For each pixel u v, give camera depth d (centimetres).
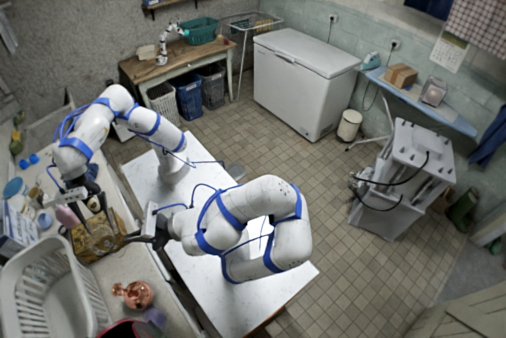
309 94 212.7
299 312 151.0
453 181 114.0
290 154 241.0
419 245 175.9
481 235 161.3
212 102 288.5
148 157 118.9
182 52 221.3
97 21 181.0
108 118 62.0
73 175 55.9
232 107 289.8
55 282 78.0
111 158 241.6
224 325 72.2
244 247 62.0
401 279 159.8
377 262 170.1
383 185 143.5
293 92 228.8
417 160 124.0
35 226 92.8
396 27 166.8
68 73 193.0
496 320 65.3
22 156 129.2
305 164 232.8
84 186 60.2
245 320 73.3
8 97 152.7
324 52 207.5
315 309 151.6
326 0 204.9
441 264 163.3
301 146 247.9
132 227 95.5
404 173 135.8
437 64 154.9
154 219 57.4
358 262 171.3
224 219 51.1
